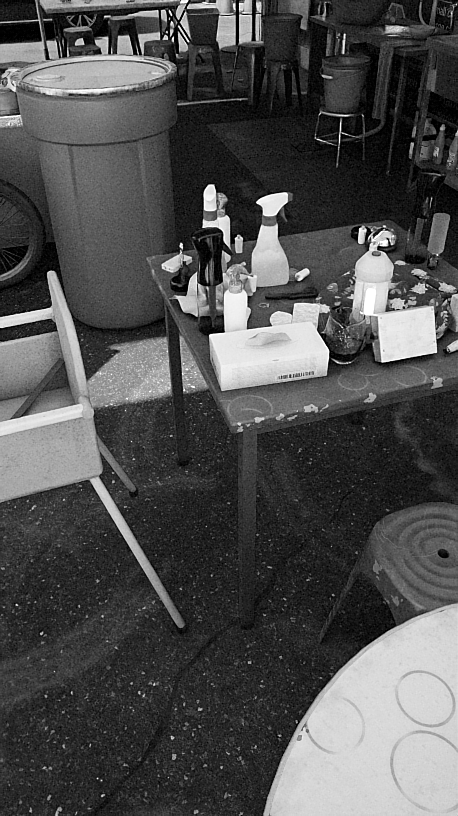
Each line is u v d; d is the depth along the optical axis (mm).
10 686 1584
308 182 4261
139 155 2426
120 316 2799
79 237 2581
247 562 1524
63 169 2413
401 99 4041
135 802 1378
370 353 1378
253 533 1467
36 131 2359
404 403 2426
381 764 732
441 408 2399
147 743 1473
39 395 1596
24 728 1504
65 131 2296
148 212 2567
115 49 7111
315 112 5602
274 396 1267
